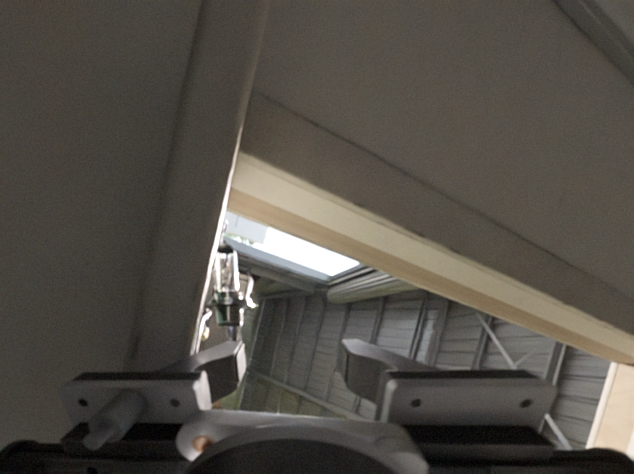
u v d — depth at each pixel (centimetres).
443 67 26.8
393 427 5.8
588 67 32.6
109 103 19.2
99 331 20.7
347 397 577.6
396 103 25.7
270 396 843.7
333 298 577.5
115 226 20.2
